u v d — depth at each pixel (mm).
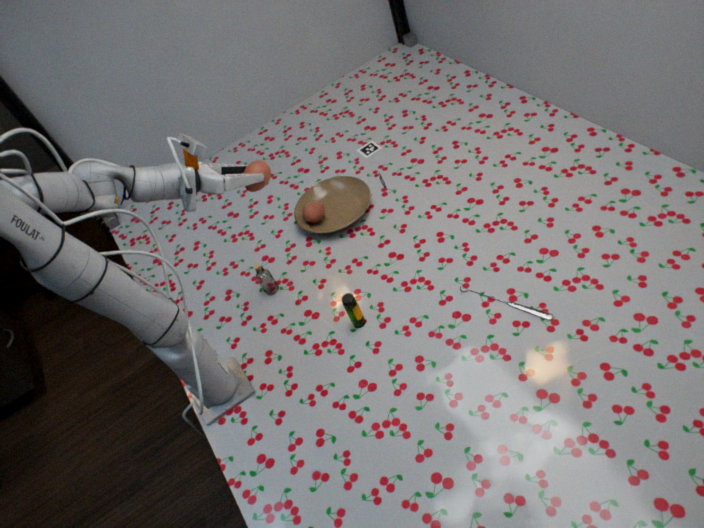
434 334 1284
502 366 1187
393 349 1289
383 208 1605
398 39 2178
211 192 1189
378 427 1175
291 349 1369
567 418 1081
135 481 2082
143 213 1917
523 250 1370
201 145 1143
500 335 1236
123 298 999
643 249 1279
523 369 1170
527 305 1267
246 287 1550
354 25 2058
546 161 1547
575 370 1138
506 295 1299
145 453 2149
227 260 1644
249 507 1140
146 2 1670
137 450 2168
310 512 1099
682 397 1049
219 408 1301
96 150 1819
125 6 1648
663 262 1243
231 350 1419
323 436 1196
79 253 921
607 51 1406
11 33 1543
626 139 1517
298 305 1455
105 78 1721
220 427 1281
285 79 2029
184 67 1824
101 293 963
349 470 1132
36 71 1619
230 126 2015
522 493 1017
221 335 1461
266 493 1149
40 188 929
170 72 1810
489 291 1320
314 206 1585
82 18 1609
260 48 1921
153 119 1861
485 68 1878
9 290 2875
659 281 1216
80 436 2287
